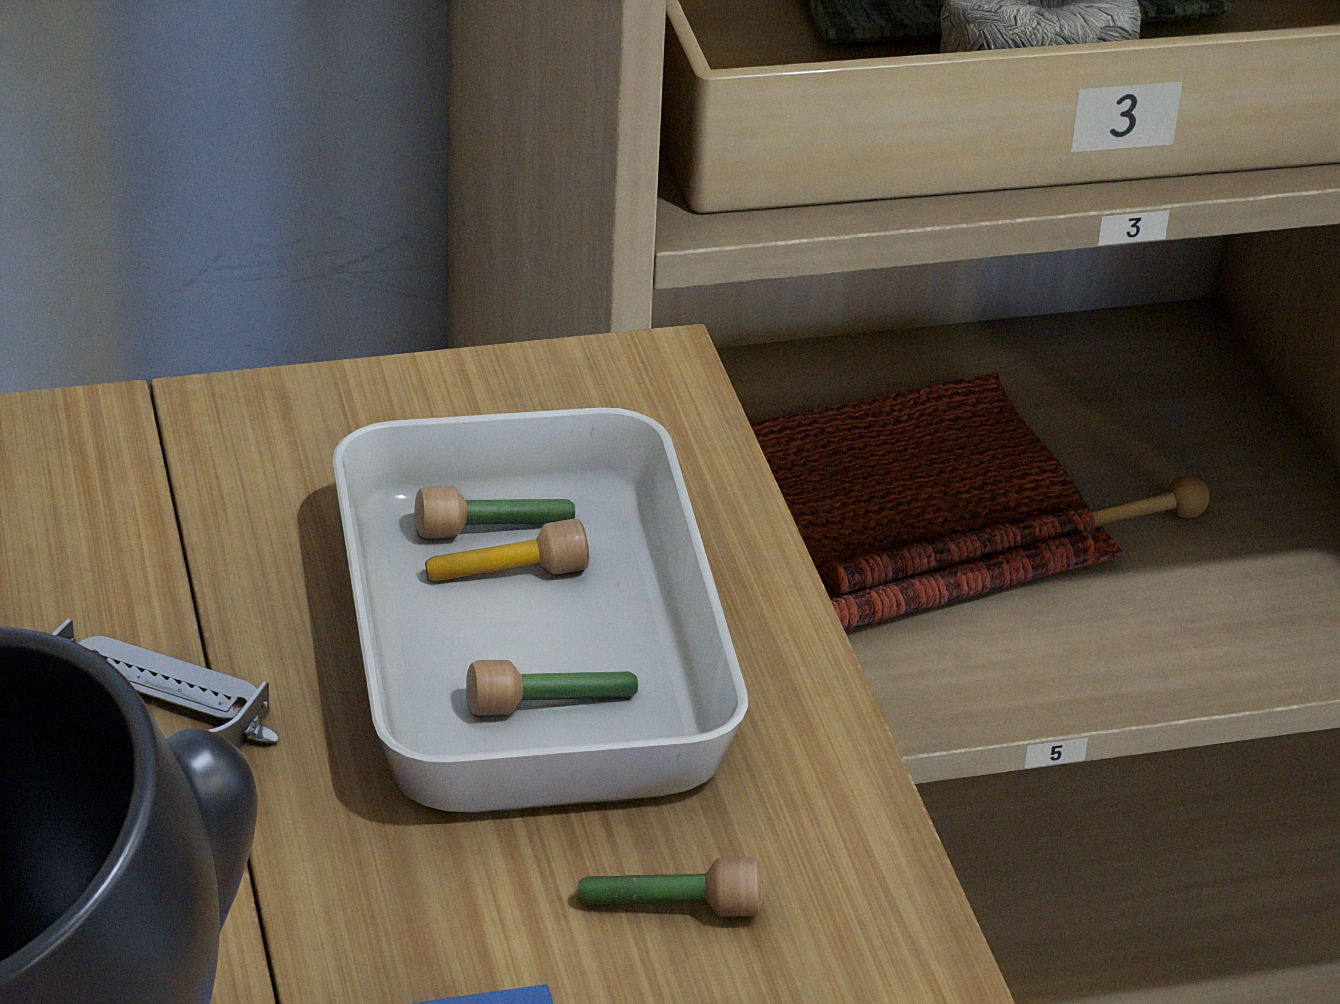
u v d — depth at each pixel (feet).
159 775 1.954
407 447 3.489
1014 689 5.128
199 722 3.220
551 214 4.689
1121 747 5.083
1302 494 5.585
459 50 5.296
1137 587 5.354
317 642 3.328
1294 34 4.450
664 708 3.246
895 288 5.895
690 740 3.079
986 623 5.260
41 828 2.166
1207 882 6.189
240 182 5.478
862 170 4.424
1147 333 5.973
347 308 5.677
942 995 2.957
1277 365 5.827
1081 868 6.206
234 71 5.353
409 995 2.929
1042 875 6.185
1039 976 5.966
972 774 5.039
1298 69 4.481
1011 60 4.372
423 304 5.710
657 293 5.775
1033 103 4.420
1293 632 5.275
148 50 5.293
